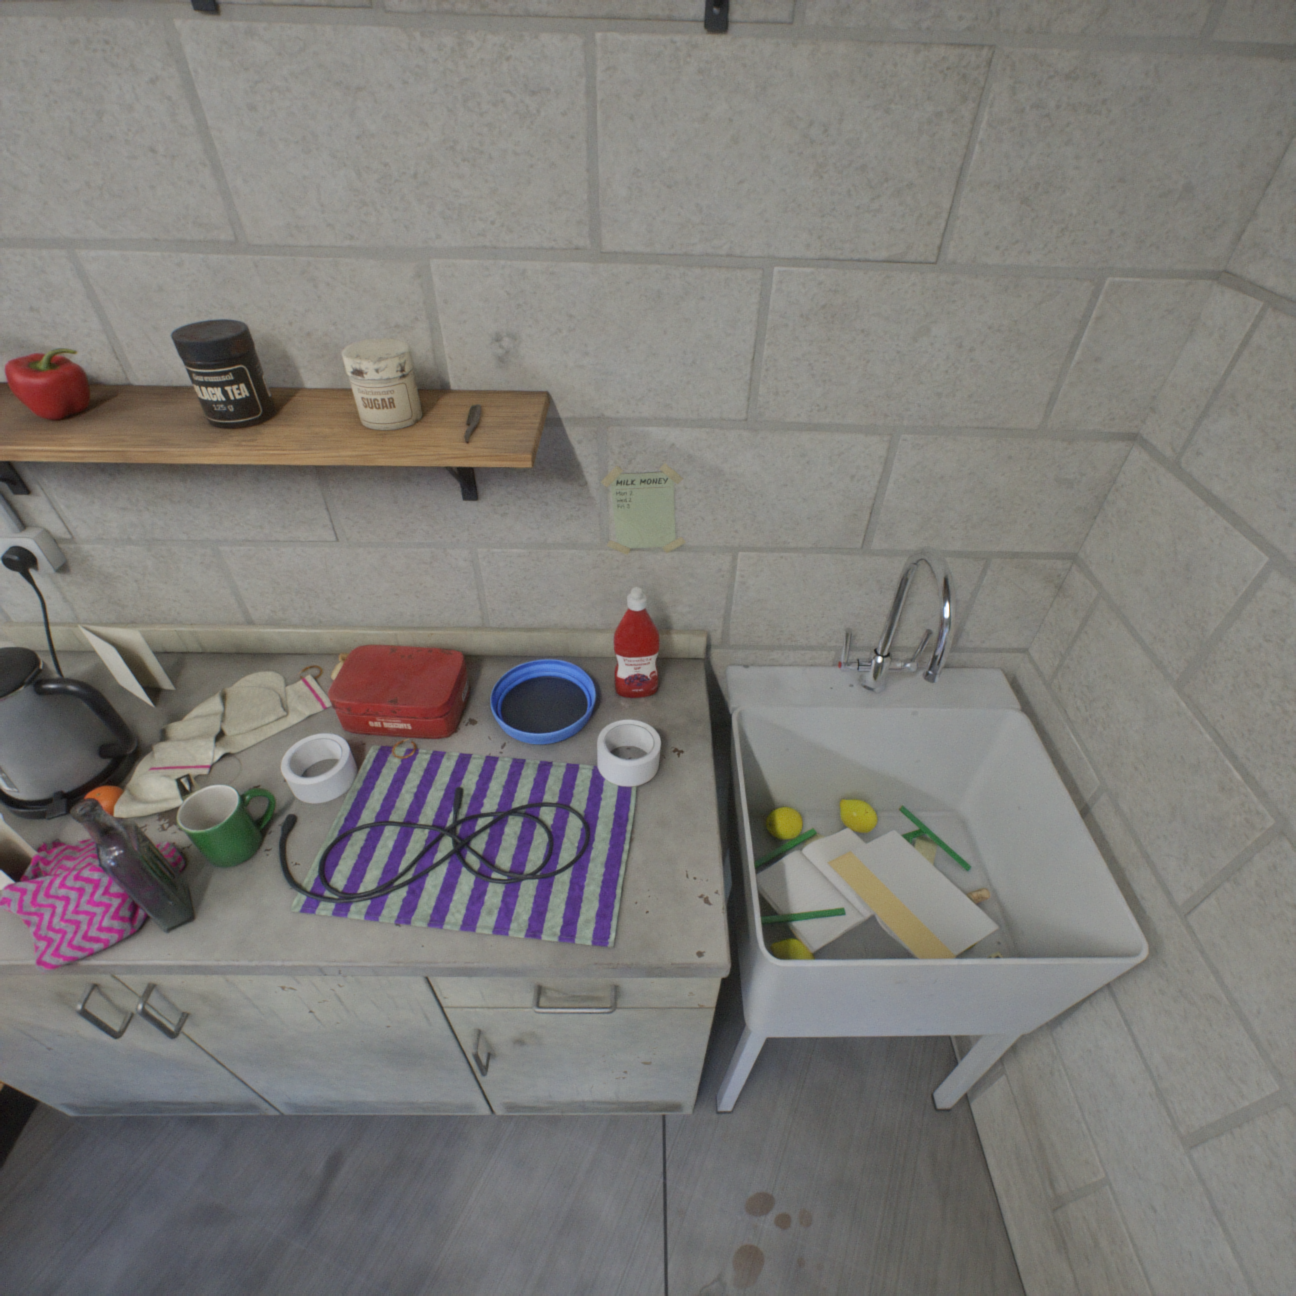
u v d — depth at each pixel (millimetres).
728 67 767
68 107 785
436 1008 1055
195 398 964
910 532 1187
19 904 882
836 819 1491
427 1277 1338
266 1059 1207
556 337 962
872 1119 1553
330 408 949
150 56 756
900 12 738
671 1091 1352
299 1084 1303
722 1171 1475
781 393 1020
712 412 1039
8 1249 1351
